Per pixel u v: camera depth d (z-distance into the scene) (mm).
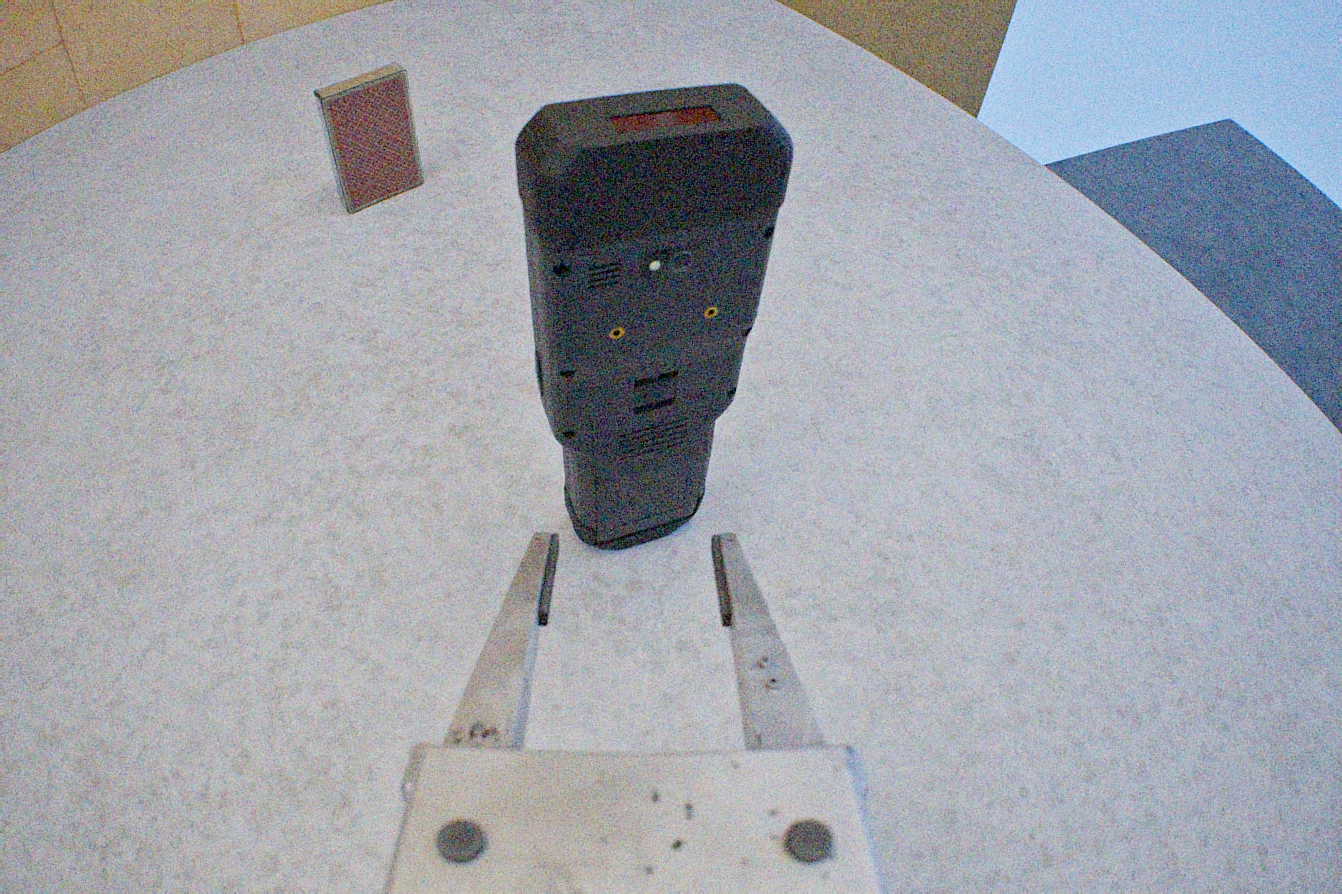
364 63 604
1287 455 397
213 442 337
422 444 348
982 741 279
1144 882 240
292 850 230
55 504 304
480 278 422
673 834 82
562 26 667
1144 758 274
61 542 292
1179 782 267
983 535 341
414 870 74
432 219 455
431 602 300
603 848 79
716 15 713
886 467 362
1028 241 500
